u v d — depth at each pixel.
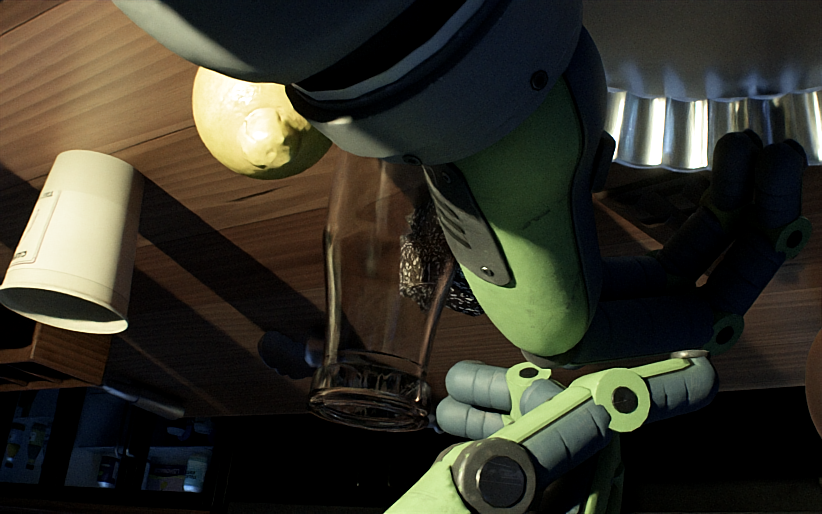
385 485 2.413
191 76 0.474
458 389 0.306
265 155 0.376
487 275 0.233
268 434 2.723
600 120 0.193
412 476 2.376
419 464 2.378
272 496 2.622
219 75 0.383
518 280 0.230
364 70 0.178
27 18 0.440
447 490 0.220
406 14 0.164
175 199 0.617
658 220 0.549
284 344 0.873
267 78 0.169
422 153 0.187
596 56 0.193
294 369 0.880
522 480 0.225
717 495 1.912
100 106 0.513
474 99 0.171
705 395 0.254
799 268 0.599
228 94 0.379
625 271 0.294
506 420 0.310
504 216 0.213
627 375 0.245
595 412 0.239
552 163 0.195
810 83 0.411
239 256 0.698
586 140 0.192
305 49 0.163
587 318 0.245
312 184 0.572
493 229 0.218
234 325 0.861
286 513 2.532
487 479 0.222
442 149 0.185
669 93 0.434
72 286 0.526
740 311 0.292
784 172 0.269
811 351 0.647
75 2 0.424
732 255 0.291
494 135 0.186
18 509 3.464
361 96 0.175
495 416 0.314
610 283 0.291
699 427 1.993
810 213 0.528
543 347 0.253
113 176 0.564
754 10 0.371
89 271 0.534
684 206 0.523
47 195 0.555
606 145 0.218
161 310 0.847
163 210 0.636
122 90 0.494
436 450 2.365
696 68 0.413
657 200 0.529
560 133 0.188
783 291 0.636
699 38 0.393
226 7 0.159
